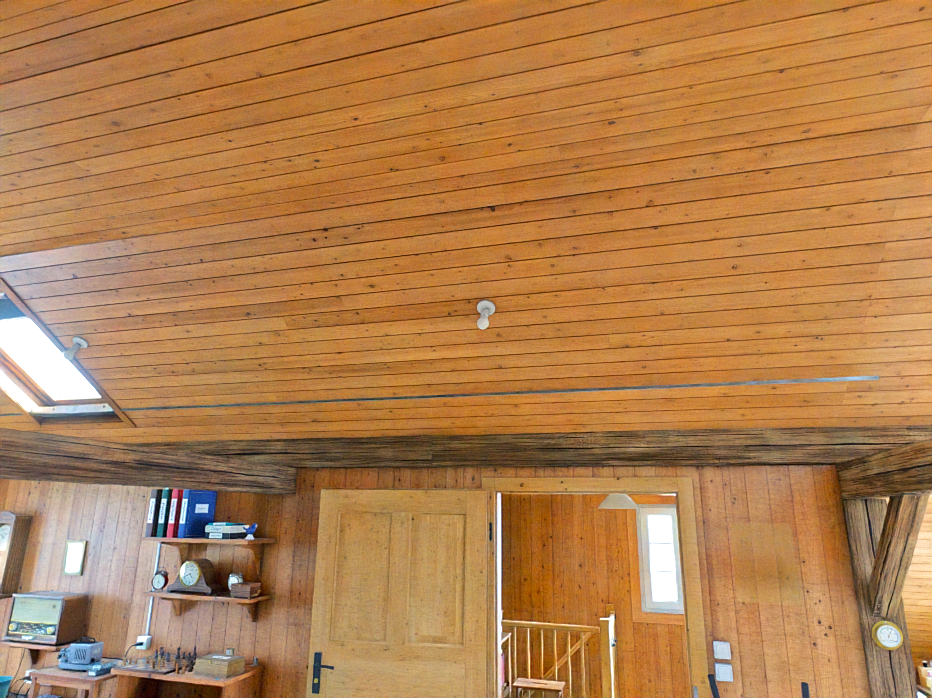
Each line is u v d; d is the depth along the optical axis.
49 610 3.924
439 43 1.695
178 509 3.792
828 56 1.720
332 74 1.822
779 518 3.039
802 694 2.693
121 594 4.062
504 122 2.034
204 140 2.160
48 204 2.636
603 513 6.174
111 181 2.442
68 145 2.202
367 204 2.587
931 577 3.800
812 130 2.051
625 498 4.341
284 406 3.699
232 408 3.807
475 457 3.540
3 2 1.403
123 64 1.794
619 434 3.327
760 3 1.546
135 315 3.351
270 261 2.903
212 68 1.806
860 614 2.817
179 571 3.977
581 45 1.694
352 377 3.400
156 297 3.215
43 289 3.324
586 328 2.861
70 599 3.955
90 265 3.131
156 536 3.762
